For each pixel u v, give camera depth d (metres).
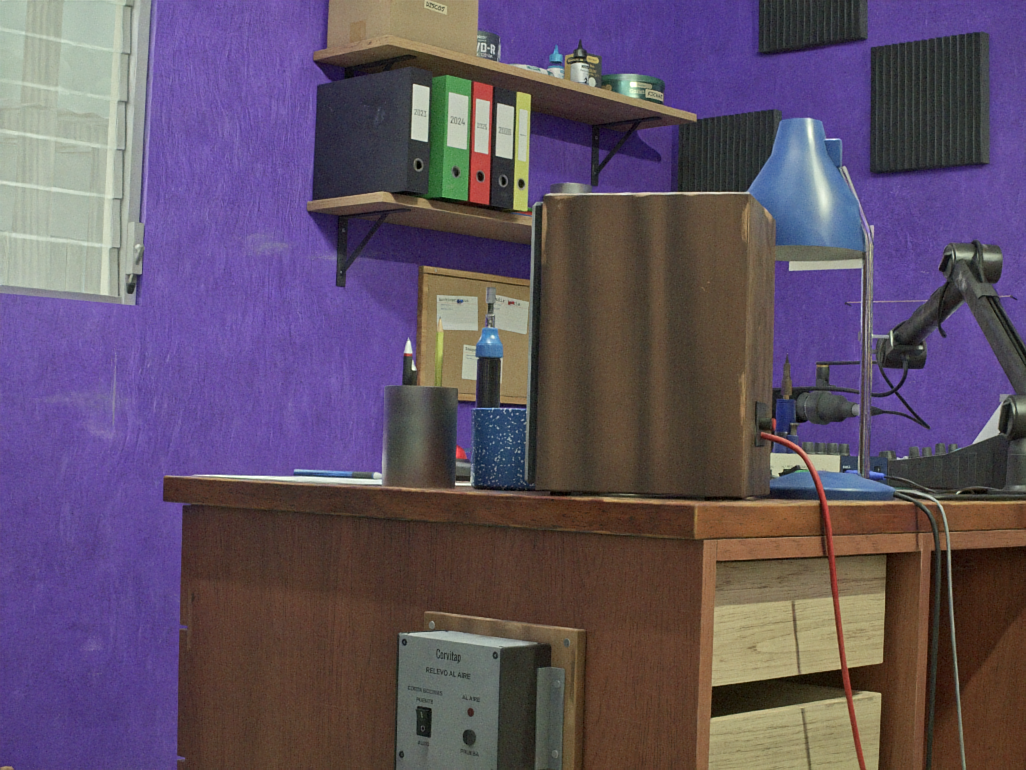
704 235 1.518
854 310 4.082
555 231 1.555
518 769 1.501
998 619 1.989
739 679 1.524
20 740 3.126
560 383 1.549
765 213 1.599
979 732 1.998
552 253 1.556
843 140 4.120
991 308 2.343
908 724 1.687
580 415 1.543
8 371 3.114
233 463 3.486
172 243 3.377
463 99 3.543
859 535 1.605
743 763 1.530
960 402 3.873
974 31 3.877
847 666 1.650
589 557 1.521
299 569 1.797
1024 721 1.958
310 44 3.625
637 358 1.531
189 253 3.406
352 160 3.545
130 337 3.307
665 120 4.174
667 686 1.454
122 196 3.341
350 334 3.709
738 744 1.524
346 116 3.564
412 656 1.567
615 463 1.533
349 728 1.733
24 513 3.138
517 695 1.500
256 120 3.524
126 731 3.296
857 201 1.708
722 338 1.511
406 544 1.685
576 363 1.546
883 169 4.001
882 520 1.634
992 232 3.831
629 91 4.090
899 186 4.007
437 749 1.540
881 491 1.665
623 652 1.489
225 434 3.471
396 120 3.460
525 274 4.097
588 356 1.543
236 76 3.486
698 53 4.440
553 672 1.525
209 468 3.443
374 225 3.615
